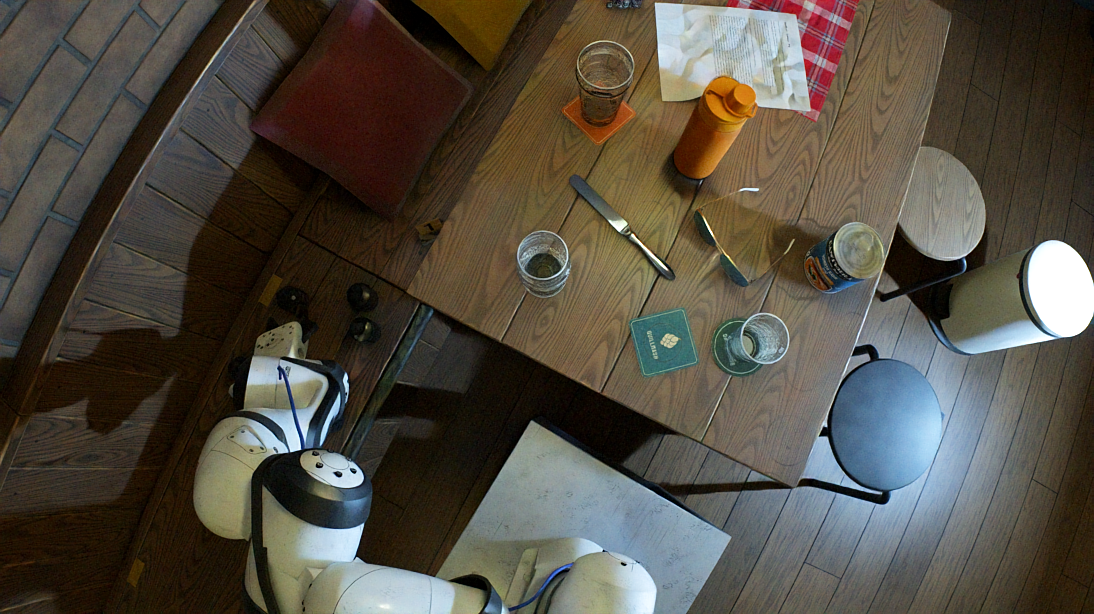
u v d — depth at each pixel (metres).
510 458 0.954
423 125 1.216
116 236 0.853
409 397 1.535
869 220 0.948
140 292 0.954
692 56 1.005
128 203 0.836
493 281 0.940
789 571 1.549
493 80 1.330
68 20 0.624
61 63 0.647
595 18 1.022
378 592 0.497
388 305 1.242
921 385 1.191
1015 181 1.743
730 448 0.888
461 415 1.644
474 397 1.652
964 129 1.778
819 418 0.893
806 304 0.925
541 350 0.920
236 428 0.639
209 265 1.100
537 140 0.981
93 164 0.790
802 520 1.573
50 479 0.881
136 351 0.998
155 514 1.173
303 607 0.495
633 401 0.904
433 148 1.286
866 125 0.980
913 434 1.173
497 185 0.968
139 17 0.735
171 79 0.857
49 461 0.868
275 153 1.138
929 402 1.184
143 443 1.105
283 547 0.522
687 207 0.956
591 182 0.966
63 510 0.933
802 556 1.555
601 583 0.564
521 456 0.954
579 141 0.979
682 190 0.961
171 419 1.167
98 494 1.017
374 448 1.434
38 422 0.821
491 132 1.307
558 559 0.851
